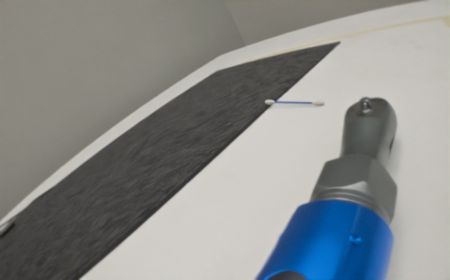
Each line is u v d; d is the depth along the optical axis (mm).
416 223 91
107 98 780
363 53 323
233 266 124
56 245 209
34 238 245
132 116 672
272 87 344
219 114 340
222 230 153
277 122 254
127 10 836
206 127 318
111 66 792
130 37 846
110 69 790
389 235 68
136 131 472
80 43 711
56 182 449
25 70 579
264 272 65
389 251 66
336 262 57
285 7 1075
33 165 591
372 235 65
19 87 567
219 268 127
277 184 170
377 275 57
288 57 464
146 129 449
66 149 671
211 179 214
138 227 192
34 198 429
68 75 683
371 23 474
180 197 209
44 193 398
